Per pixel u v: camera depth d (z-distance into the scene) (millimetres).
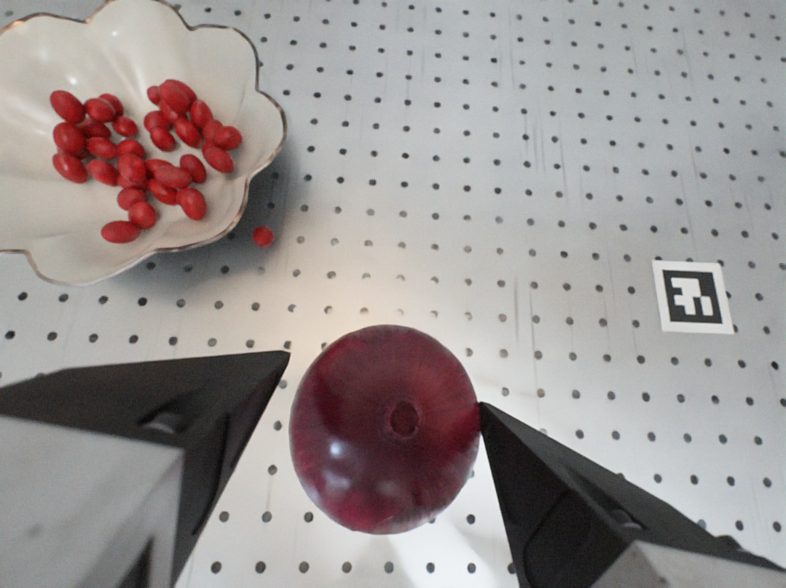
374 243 217
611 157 245
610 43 271
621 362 209
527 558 74
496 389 200
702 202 241
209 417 53
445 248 220
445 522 182
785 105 266
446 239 221
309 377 106
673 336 215
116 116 200
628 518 61
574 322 213
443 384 103
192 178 198
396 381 97
